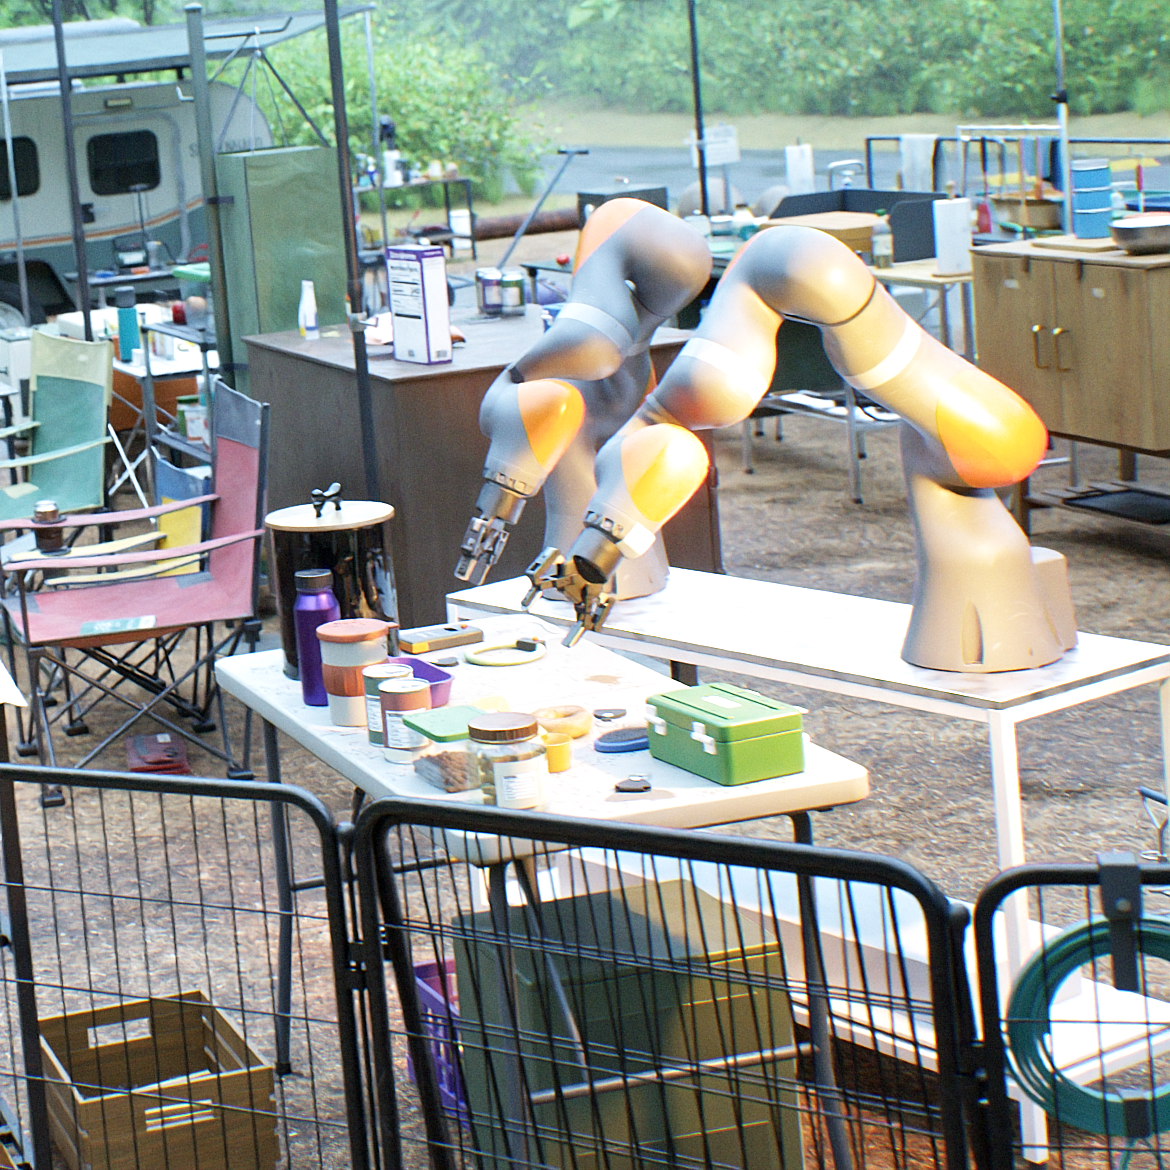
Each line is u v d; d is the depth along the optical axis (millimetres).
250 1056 4425
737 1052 4032
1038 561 4329
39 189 15262
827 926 4580
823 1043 3872
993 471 4216
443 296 6677
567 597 4078
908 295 11372
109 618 7061
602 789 3802
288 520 4592
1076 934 2574
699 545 6771
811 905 2688
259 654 4815
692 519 6760
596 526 4064
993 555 4256
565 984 3964
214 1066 4672
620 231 4687
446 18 42858
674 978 2818
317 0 46363
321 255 7863
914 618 4346
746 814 3731
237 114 15494
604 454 4147
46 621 7040
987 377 4221
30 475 8994
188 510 7612
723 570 6797
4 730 4156
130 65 15255
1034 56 26406
